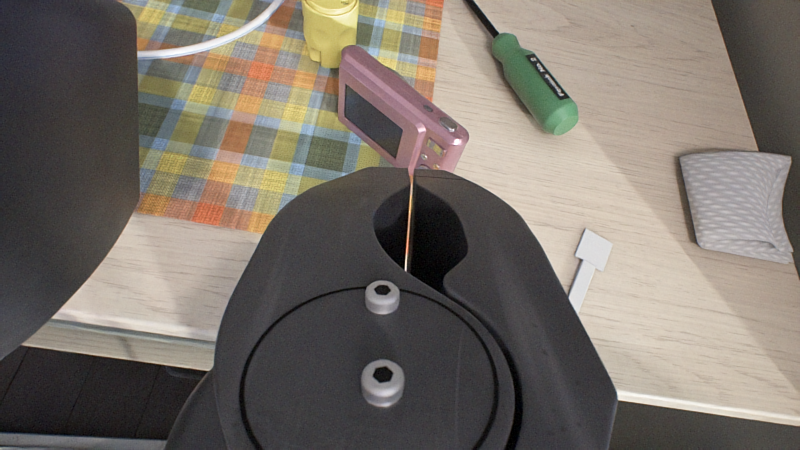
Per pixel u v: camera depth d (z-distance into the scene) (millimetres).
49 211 93
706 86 397
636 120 363
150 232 256
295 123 304
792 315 303
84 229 106
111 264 244
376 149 297
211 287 247
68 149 92
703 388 269
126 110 112
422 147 267
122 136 113
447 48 364
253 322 71
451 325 73
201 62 314
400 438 55
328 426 56
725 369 277
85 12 86
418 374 64
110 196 114
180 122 289
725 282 306
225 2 343
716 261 313
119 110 108
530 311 77
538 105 320
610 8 426
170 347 722
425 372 64
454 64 357
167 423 844
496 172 316
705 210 312
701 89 394
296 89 317
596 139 346
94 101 96
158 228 257
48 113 84
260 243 91
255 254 87
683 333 283
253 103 305
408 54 351
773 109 400
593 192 322
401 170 147
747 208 304
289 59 328
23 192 85
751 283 309
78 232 104
